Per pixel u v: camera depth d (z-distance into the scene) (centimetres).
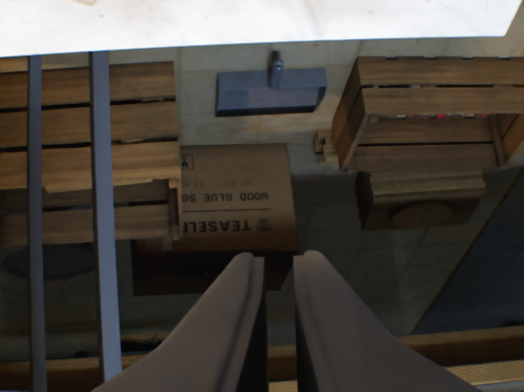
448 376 7.0
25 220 252.4
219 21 71.5
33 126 191.7
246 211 268.3
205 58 235.4
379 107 235.8
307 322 8.4
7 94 228.8
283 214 269.4
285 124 268.2
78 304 380.9
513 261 383.6
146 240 261.2
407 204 284.9
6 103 227.9
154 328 415.5
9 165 222.0
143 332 419.1
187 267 266.8
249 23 72.1
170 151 225.5
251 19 71.6
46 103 228.6
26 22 69.0
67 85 230.5
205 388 7.0
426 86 254.7
